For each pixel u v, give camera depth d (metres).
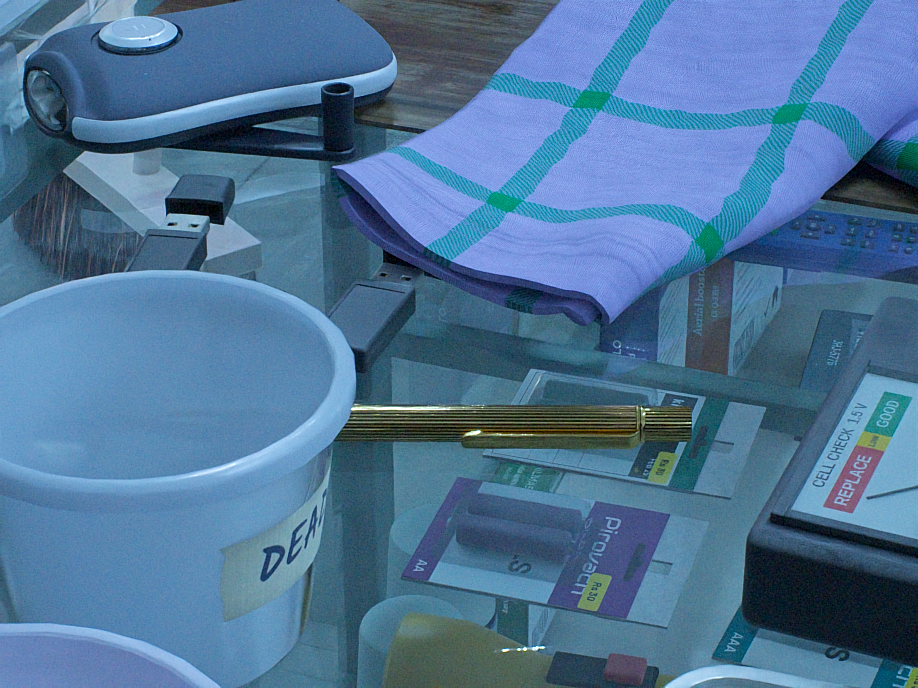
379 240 0.625
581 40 0.716
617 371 1.102
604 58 0.709
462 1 0.792
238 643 0.474
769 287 1.579
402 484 2.185
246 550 0.459
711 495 1.000
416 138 0.671
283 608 0.480
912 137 0.669
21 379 0.500
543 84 0.704
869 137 0.662
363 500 1.189
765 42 0.696
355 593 1.221
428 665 0.834
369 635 1.042
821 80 0.669
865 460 0.507
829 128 0.655
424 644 0.839
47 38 0.798
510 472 1.268
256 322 0.505
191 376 0.515
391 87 0.717
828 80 0.668
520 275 0.607
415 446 2.240
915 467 0.504
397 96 0.727
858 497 0.495
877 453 0.509
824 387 1.464
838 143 0.655
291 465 0.450
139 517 0.444
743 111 0.676
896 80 0.665
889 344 0.549
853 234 1.165
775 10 0.705
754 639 0.913
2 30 0.804
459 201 0.644
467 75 0.740
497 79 0.708
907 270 1.147
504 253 0.623
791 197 0.644
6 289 2.505
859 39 0.678
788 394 1.084
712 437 1.037
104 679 0.400
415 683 0.833
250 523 0.456
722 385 1.091
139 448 0.521
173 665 0.392
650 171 0.656
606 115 0.689
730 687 0.453
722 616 1.323
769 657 0.904
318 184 2.713
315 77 0.700
